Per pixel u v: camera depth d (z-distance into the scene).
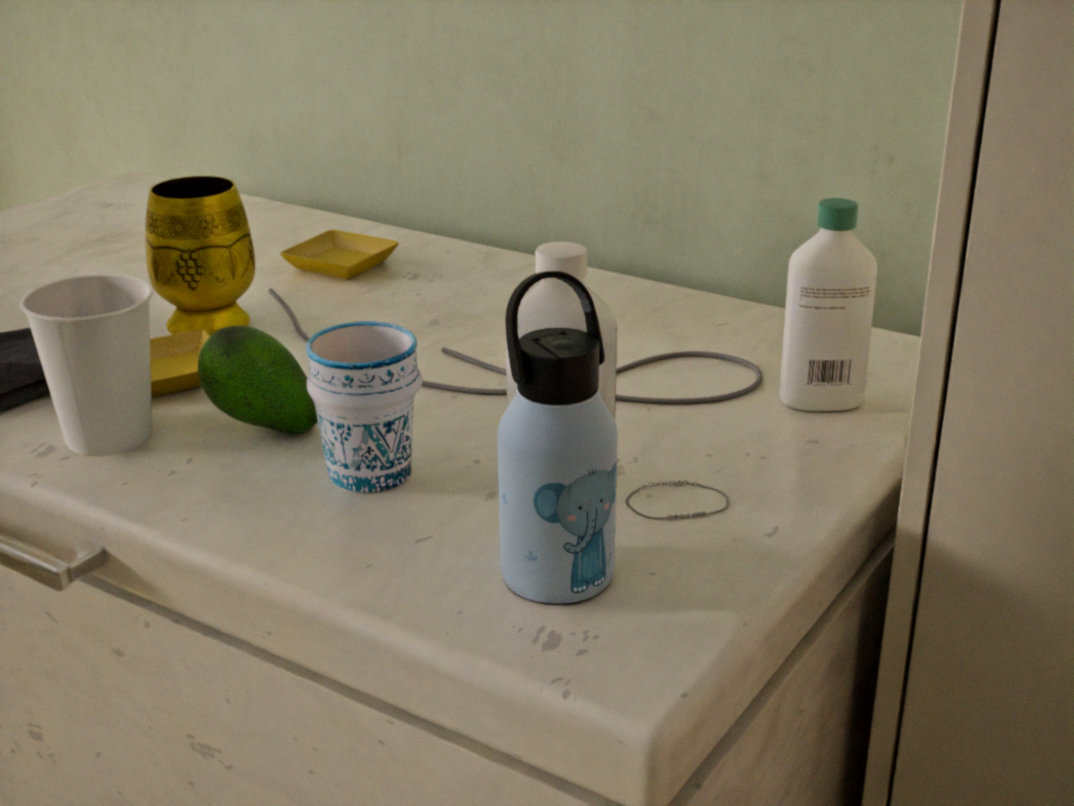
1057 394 0.814
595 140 1.385
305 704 0.859
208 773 0.952
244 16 1.585
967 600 0.898
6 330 1.198
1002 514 0.862
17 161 1.919
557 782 0.763
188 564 0.864
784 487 0.935
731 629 0.784
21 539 0.963
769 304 1.344
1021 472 0.845
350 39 1.511
